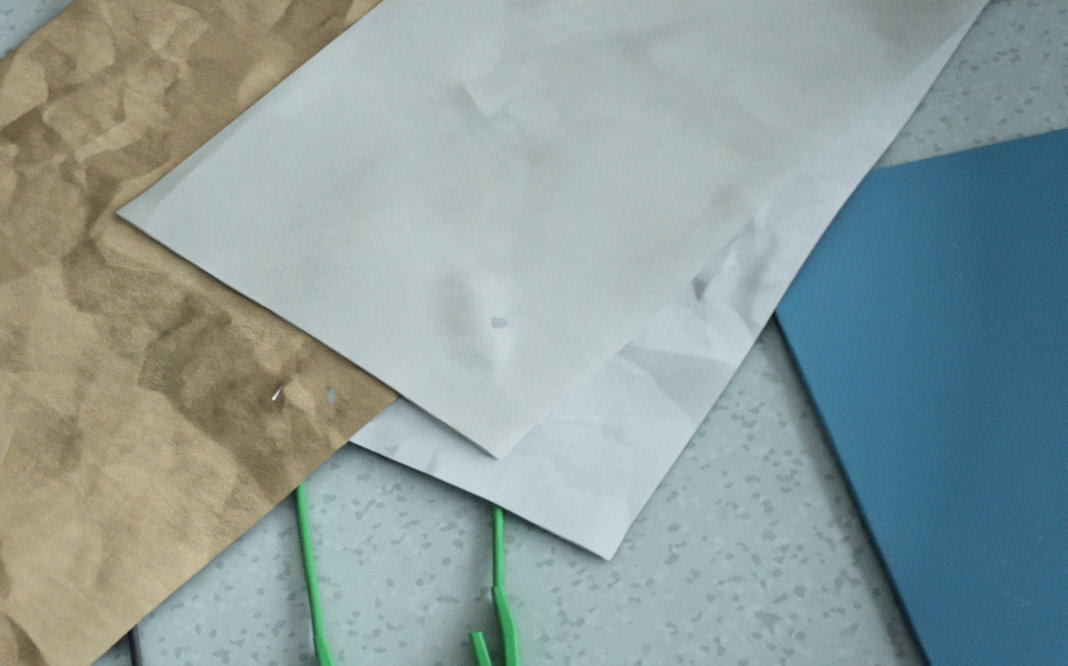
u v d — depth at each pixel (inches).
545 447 20.97
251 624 20.26
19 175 24.81
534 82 24.41
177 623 20.40
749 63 24.12
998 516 19.63
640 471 20.66
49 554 21.02
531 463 20.86
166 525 21.03
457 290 22.32
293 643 20.04
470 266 22.58
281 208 23.69
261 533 20.95
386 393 21.66
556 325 21.94
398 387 21.62
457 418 21.25
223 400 22.00
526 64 24.63
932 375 20.82
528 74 24.52
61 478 21.63
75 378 22.54
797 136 23.17
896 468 20.16
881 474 20.14
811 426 20.78
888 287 21.64
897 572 19.40
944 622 18.98
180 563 20.69
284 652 19.99
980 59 23.77
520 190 23.30
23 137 25.25
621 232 22.67
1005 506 19.69
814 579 19.62
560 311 22.06
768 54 24.18
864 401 20.74
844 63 23.90
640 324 21.84
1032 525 19.51
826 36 24.26
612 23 24.88
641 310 21.94
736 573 19.80
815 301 21.67
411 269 22.67
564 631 19.67
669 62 24.29
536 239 22.76
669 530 20.23
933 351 21.01
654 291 22.07
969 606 19.05
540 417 21.18
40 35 26.37
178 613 20.47
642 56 24.42
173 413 22.01
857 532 19.89
